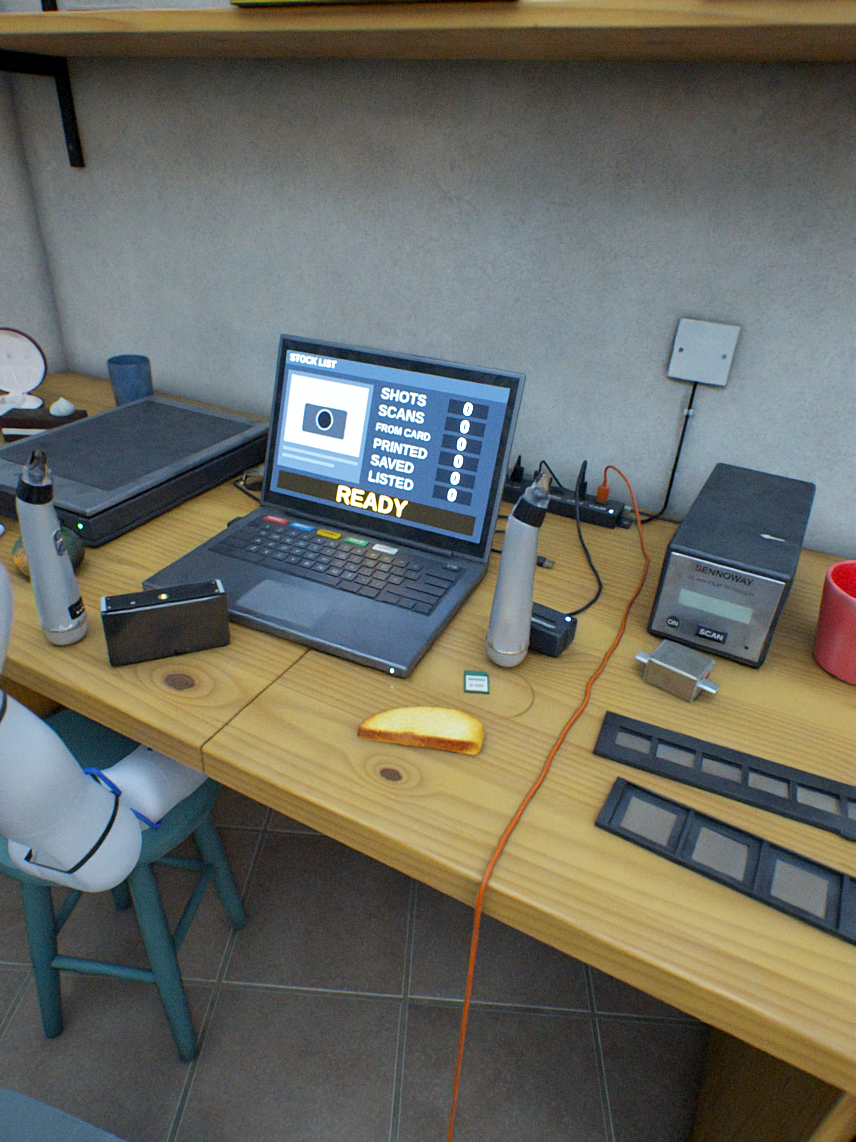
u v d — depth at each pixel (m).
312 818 0.582
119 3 1.107
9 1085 1.039
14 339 1.257
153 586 0.798
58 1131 0.742
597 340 0.996
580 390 1.038
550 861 0.532
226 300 1.260
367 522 0.918
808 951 0.481
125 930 1.246
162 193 1.224
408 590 0.809
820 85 0.771
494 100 0.924
